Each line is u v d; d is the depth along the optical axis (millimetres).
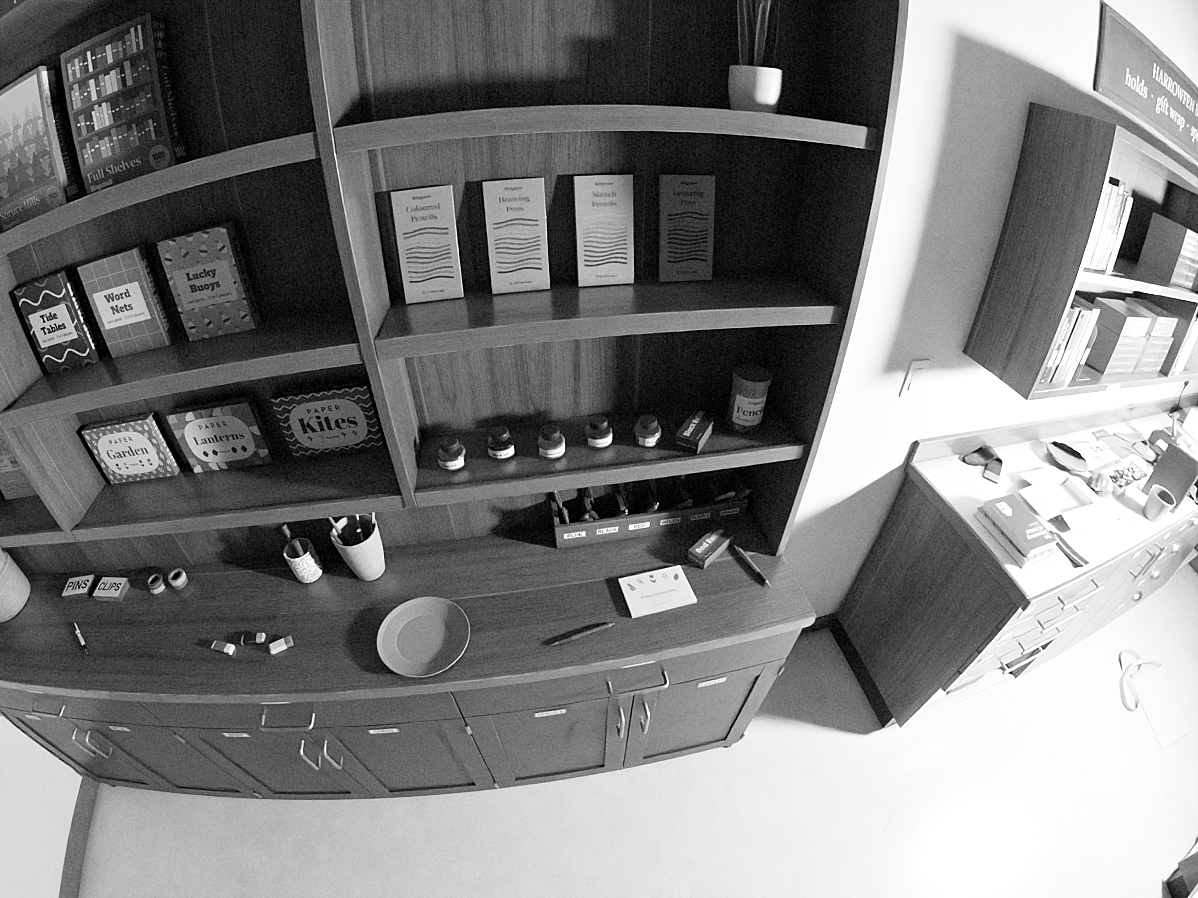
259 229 744
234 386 902
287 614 1054
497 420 1068
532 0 619
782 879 1237
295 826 1344
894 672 1552
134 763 1115
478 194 793
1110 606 1461
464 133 571
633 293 861
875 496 1515
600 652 1003
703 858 1317
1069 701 1530
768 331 1051
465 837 1378
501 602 1103
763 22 592
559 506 1224
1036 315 955
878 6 544
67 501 793
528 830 1405
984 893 1050
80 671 856
